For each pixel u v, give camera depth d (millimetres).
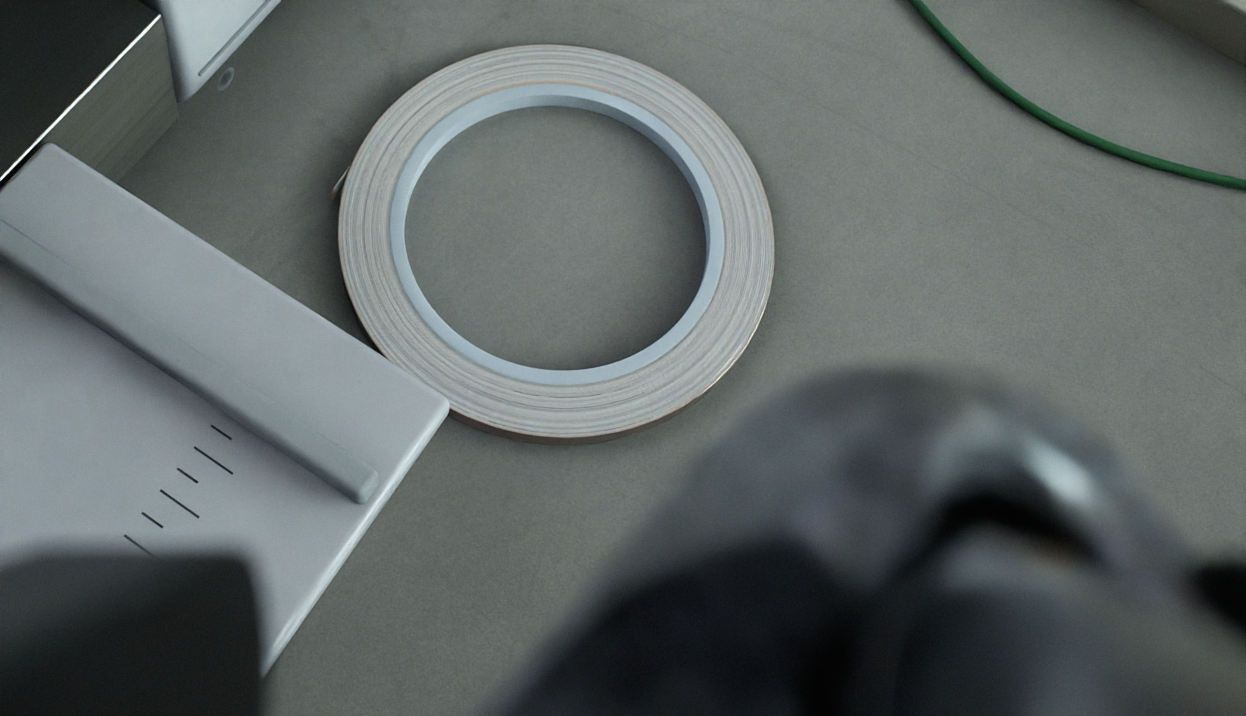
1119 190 372
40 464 262
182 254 286
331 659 302
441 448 327
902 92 385
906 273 356
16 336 275
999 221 365
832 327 347
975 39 395
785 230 361
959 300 353
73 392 269
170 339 269
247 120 370
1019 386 342
